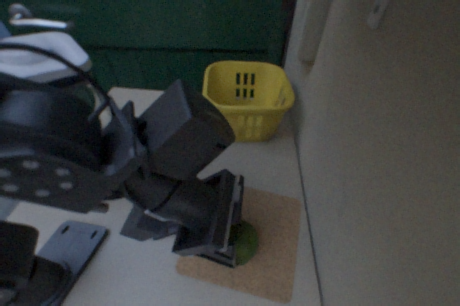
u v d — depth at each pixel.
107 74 0.751
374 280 0.211
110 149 0.167
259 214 0.406
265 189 0.445
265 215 0.406
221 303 0.313
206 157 0.184
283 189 0.449
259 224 0.393
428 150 0.158
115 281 0.320
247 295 0.322
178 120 0.156
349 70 0.287
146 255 0.345
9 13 0.578
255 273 0.340
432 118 0.157
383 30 0.220
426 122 0.162
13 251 0.222
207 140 0.170
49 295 0.286
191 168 0.186
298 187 0.456
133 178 0.185
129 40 0.668
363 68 0.253
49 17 0.598
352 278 0.251
